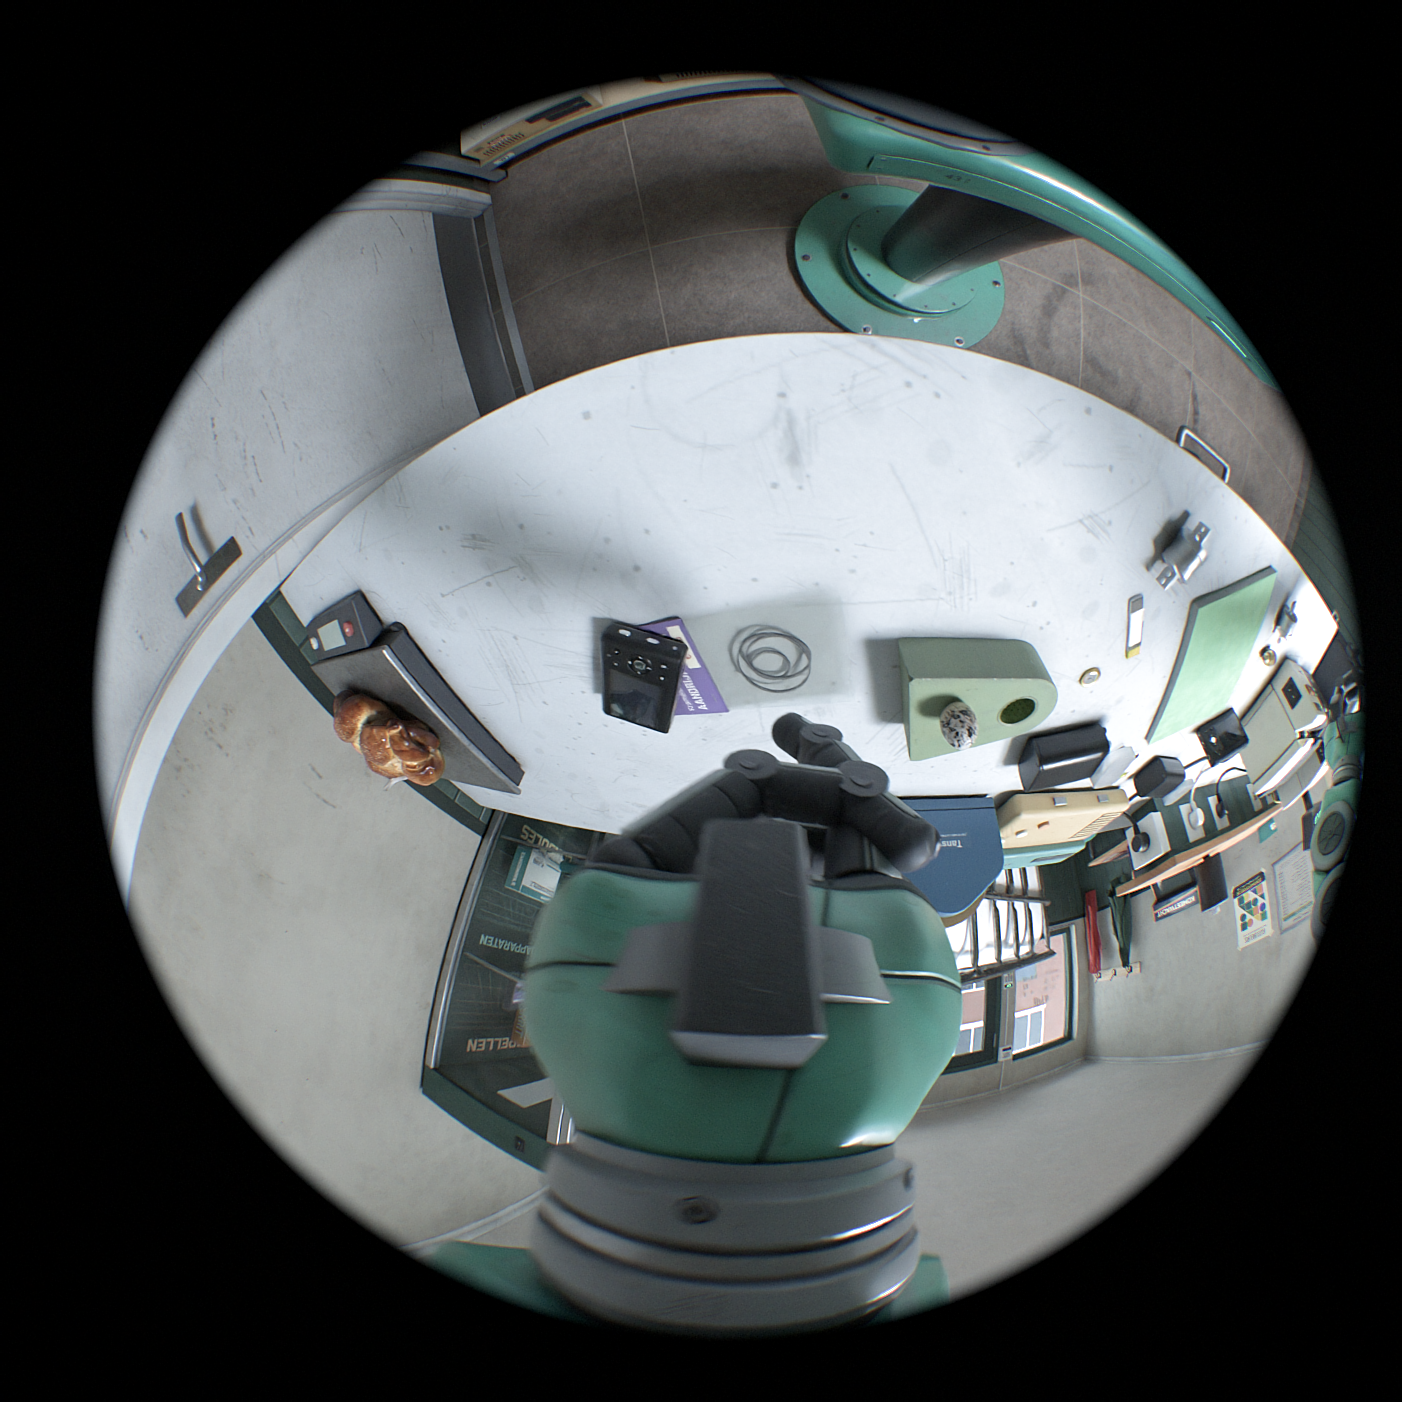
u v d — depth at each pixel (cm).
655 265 44.2
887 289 37.8
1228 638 11.1
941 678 20.3
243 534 15.7
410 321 27.3
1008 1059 138.1
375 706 30.9
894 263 30.2
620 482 17.5
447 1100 29.4
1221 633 11.4
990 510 15.1
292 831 27.2
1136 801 37.1
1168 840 29.4
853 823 9.7
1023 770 30.7
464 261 26.3
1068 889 216.2
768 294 50.7
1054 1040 135.5
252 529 17.3
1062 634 19.6
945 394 11.1
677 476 17.0
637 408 14.1
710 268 45.3
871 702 28.7
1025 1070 123.8
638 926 5.3
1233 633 10.4
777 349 11.2
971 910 31.8
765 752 11.7
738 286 49.5
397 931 44.6
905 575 19.6
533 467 16.6
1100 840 200.3
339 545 20.0
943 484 14.8
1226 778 27.3
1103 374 34.1
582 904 5.7
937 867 33.9
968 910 31.9
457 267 26.2
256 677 22.2
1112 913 150.7
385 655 25.4
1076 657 20.7
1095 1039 105.0
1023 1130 57.0
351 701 29.0
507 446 15.4
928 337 49.1
